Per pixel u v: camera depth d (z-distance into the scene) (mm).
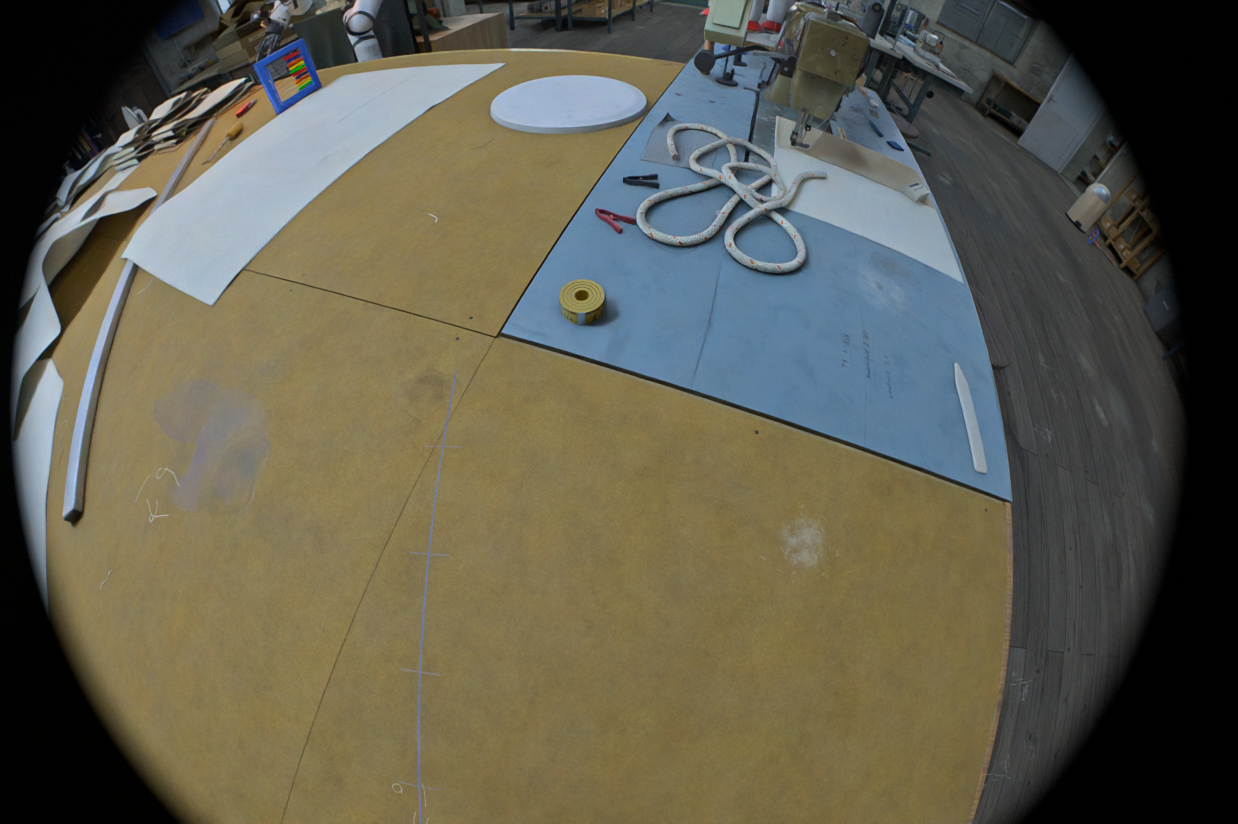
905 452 337
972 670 233
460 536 302
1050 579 932
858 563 290
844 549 296
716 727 235
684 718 240
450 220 487
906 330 412
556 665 259
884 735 219
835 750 219
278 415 349
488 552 297
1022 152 3409
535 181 528
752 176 552
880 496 317
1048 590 913
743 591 284
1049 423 1260
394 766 213
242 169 646
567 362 379
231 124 877
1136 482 1078
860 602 275
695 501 318
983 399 368
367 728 225
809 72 444
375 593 277
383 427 345
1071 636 805
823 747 221
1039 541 1009
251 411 351
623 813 205
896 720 224
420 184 536
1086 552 955
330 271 448
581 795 212
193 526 287
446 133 623
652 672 257
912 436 346
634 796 211
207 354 389
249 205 555
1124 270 2258
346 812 187
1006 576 271
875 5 1758
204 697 210
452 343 390
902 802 186
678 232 474
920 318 424
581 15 3535
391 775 209
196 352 391
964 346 406
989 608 258
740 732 233
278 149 674
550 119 606
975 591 268
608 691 250
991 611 257
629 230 473
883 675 244
